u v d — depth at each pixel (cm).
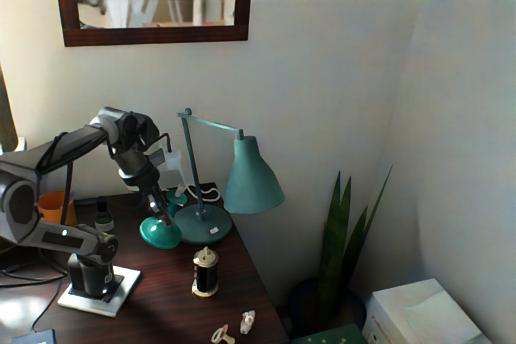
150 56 114.2
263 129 137.2
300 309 164.7
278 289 181.8
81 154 75.0
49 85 110.1
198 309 98.3
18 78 106.9
